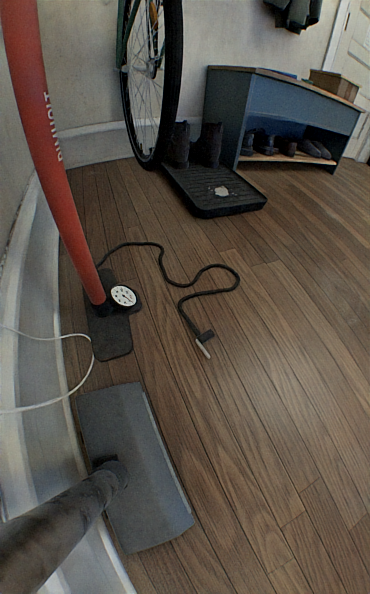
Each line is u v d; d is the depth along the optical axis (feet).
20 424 0.544
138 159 2.307
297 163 3.787
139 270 1.696
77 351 1.244
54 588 0.187
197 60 2.307
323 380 1.200
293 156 3.070
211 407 1.101
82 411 0.859
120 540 0.505
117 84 2.267
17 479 0.395
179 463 0.898
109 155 3.068
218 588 0.433
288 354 1.320
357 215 2.694
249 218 2.260
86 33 1.553
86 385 1.119
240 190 2.425
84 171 2.847
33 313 1.017
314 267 1.863
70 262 1.704
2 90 0.850
